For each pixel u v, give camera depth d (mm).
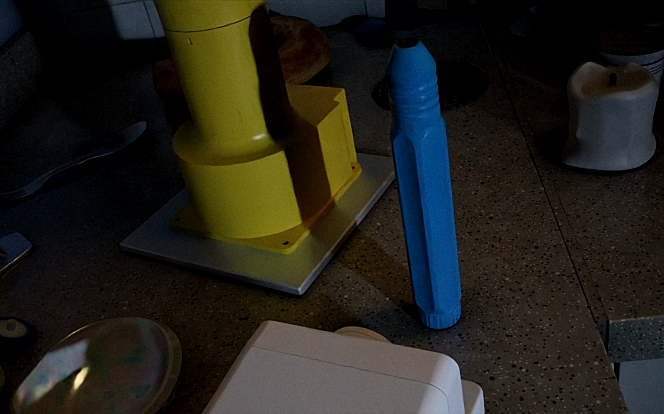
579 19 867
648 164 594
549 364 437
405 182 413
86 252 621
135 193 692
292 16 894
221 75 518
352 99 786
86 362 482
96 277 588
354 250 562
